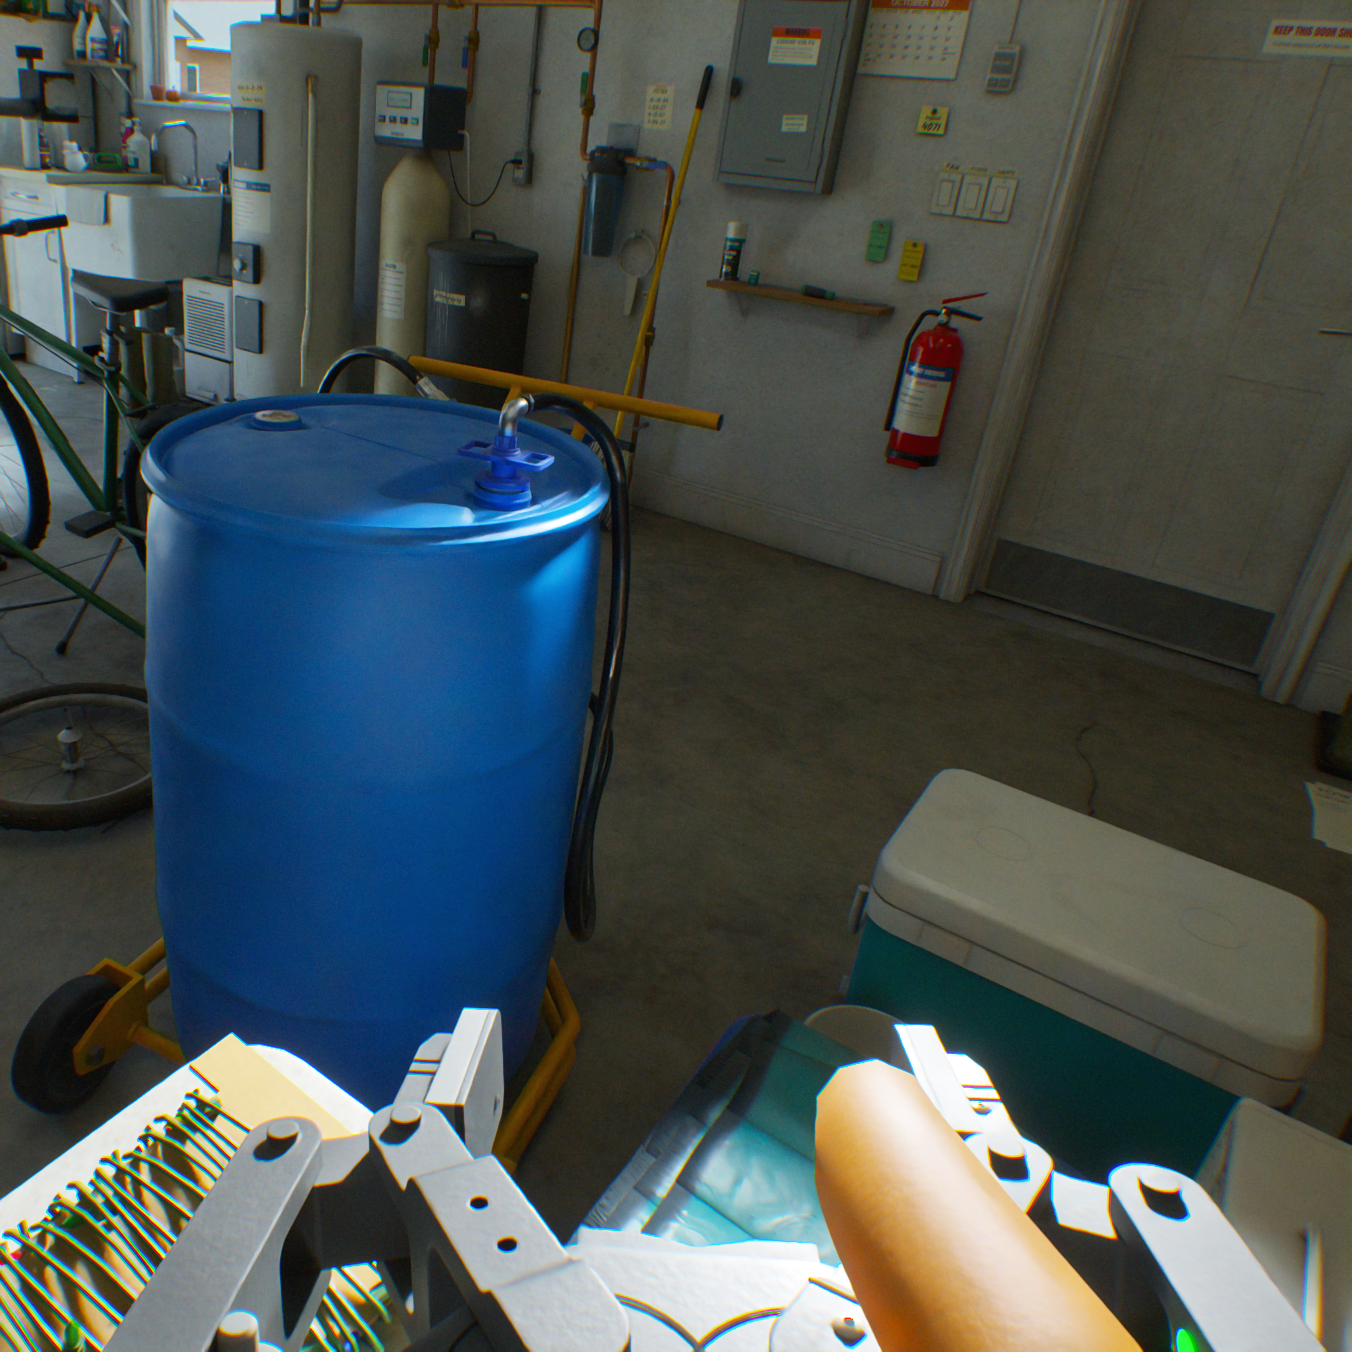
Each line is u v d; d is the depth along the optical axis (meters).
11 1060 1.487
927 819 1.510
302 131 3.743
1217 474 2.906
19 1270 0.457
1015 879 1.398
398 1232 0.163
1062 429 3.113
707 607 3.133
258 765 1.056
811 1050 1.110
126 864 1.890
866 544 3.443
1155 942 1.302
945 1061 0.180
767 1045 1.119
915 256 3.097
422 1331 0.147
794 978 1.766
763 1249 0.138
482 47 3.763
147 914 1.779
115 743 2.235
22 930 1.719
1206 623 3.027
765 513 3.625
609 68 3.503
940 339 2.994
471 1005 1.223
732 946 1.826
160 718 1.145
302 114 3.719
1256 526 2.886
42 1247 0.479
